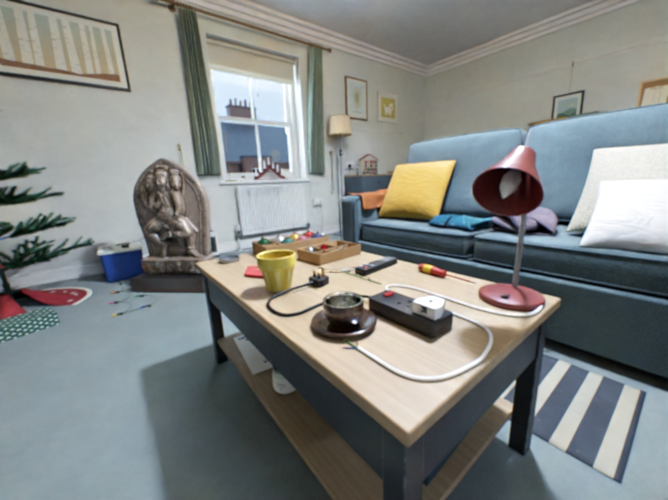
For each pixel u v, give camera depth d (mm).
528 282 1172
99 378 1096
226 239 3145
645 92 2939
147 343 1331
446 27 3485
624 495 628
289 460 739
